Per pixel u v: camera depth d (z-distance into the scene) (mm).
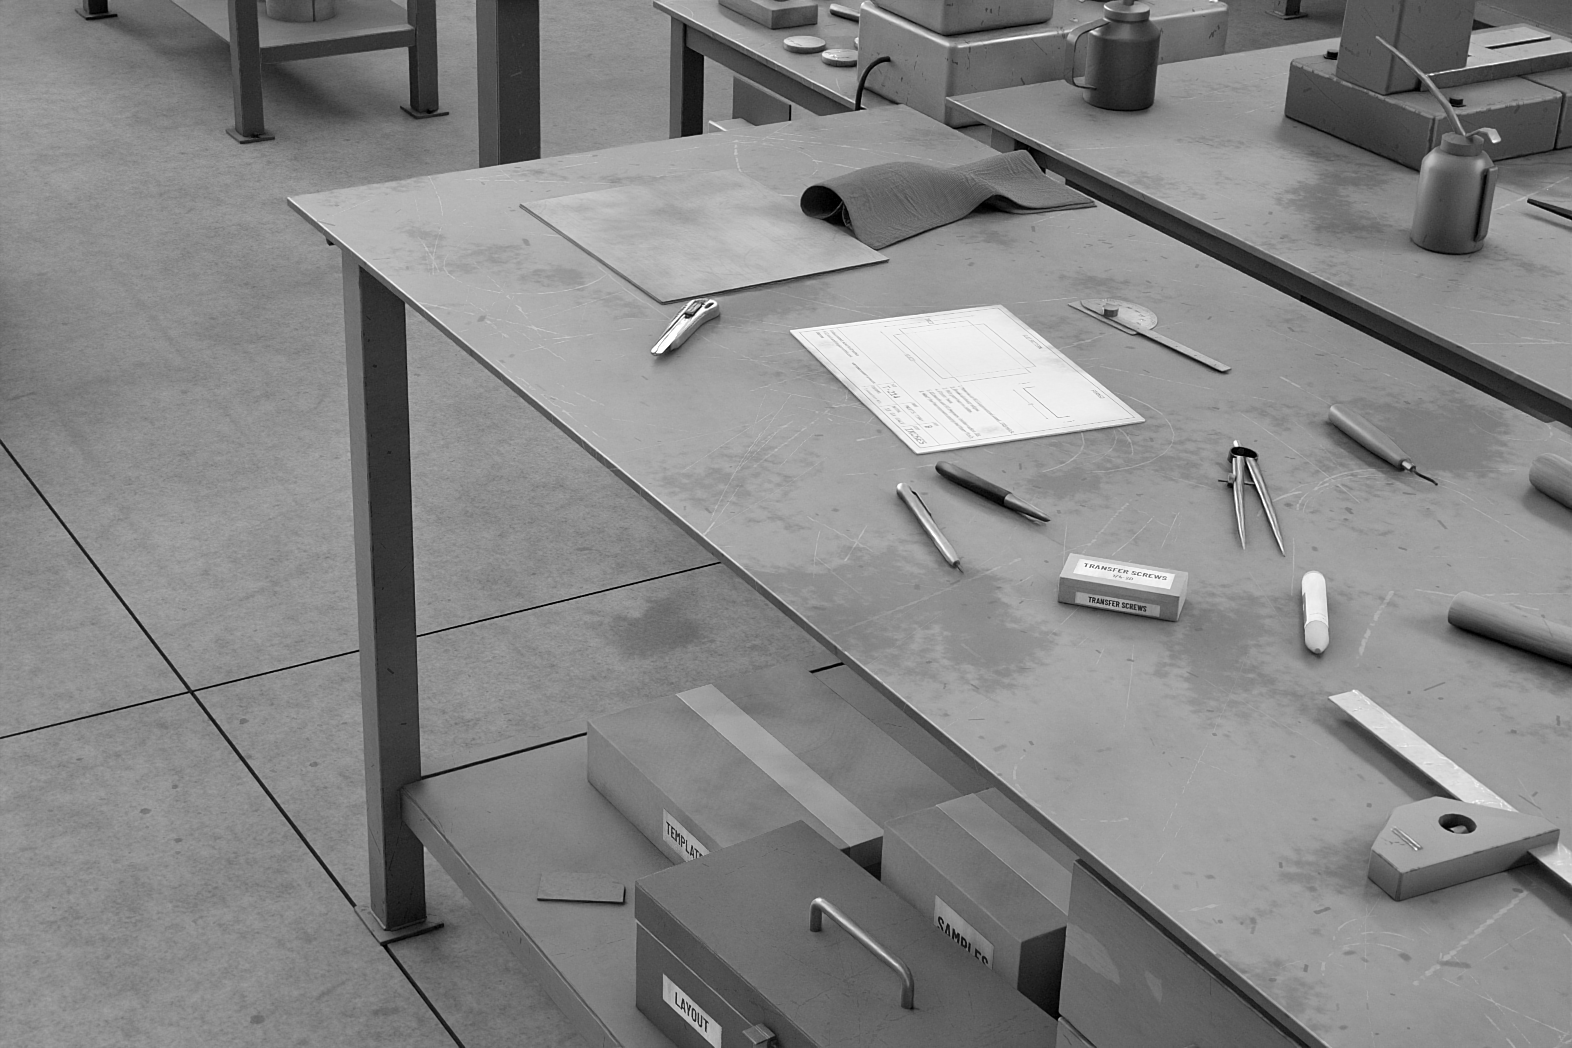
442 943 2977
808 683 2986
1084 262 2555
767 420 2186
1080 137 2917
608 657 3590
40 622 3624
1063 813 1651
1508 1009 1481
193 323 4626
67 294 4730
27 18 6344
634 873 2767
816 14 3813
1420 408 2257
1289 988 1492
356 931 2993
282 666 3537
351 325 2675
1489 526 2050
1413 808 1630
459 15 6503
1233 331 2404
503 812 2865
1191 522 2038
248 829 3175
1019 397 2243
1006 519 2031
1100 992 1720
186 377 4409
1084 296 2472
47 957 2928
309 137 5592
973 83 3363
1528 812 1671
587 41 6333
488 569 3814
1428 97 2862
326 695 3471
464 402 4355
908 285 2482
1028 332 2378
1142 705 1778
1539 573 1979
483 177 2723
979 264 2540
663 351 2291
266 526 3915
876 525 2014
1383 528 2040
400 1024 2840
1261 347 2371
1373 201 2752
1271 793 1681
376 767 2896
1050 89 3080
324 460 4131
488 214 2621
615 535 3928
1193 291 2494
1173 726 1754
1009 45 3369
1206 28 3535
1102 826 1639
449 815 2856
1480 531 2041
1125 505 2061
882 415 2198
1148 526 2029
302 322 4648
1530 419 2244
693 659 3593
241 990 2885
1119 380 2290
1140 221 2954
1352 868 1606
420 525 3936
